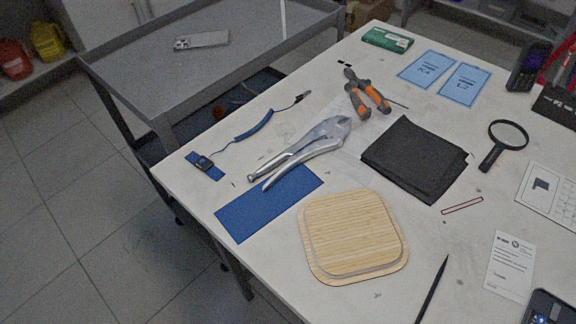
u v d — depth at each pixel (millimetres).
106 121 1906
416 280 447
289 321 1159
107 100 924
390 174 555
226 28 912
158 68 796
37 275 1282
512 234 483
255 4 1008
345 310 425
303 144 598
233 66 786
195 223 1287
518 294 423
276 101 708
